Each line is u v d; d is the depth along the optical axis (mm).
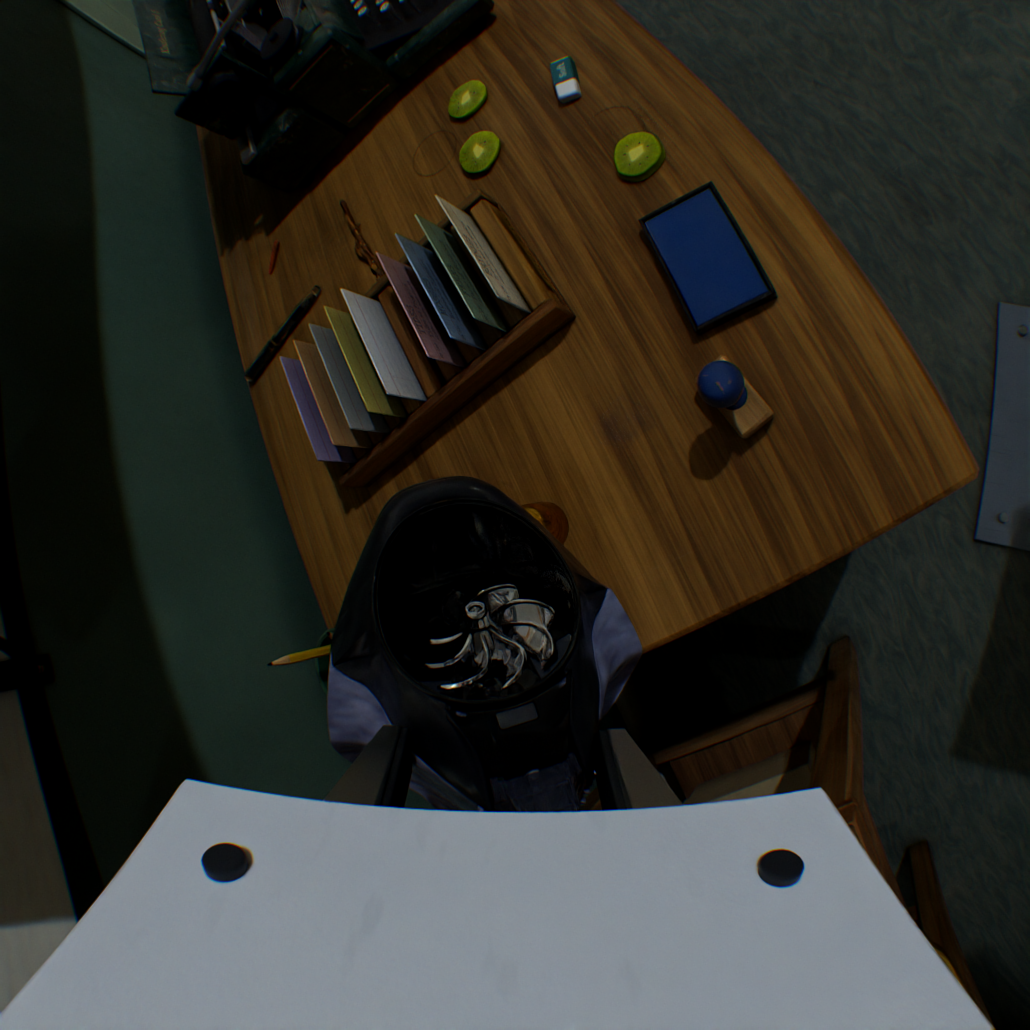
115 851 361
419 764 135
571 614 146
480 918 58
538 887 63
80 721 392
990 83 845
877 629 996
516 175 532
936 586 942
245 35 526
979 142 861
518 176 531
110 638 454
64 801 350
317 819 72
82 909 324
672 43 1159
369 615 138
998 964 837
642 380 476
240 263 743
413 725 132
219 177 795
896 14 916
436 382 529
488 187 547
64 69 689
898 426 382
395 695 134
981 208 869
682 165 455
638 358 478
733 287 428
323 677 521
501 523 160
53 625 410
